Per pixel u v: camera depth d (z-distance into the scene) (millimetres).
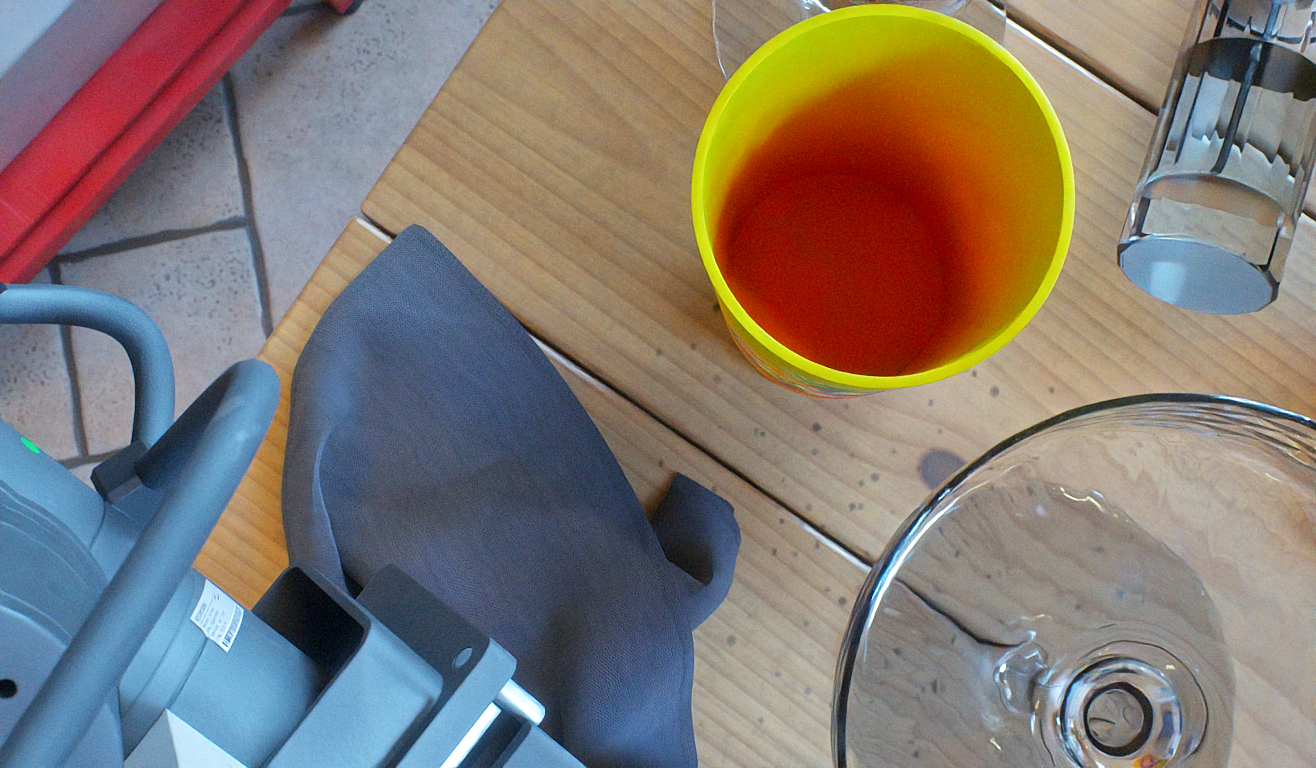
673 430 511
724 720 489
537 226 501
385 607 371
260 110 1383
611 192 502
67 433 1364
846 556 493
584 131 503
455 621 342
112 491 324
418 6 1389
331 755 318
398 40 1386
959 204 459
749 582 492
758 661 490
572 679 468
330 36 1387
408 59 1385
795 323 495
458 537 480
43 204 1226
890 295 496
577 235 501
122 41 1231
